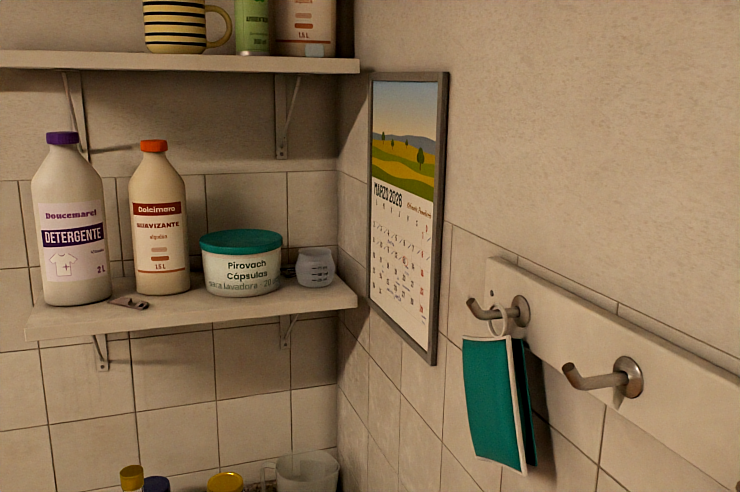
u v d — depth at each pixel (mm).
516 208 655
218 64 921
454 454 835
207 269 1069
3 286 1101
